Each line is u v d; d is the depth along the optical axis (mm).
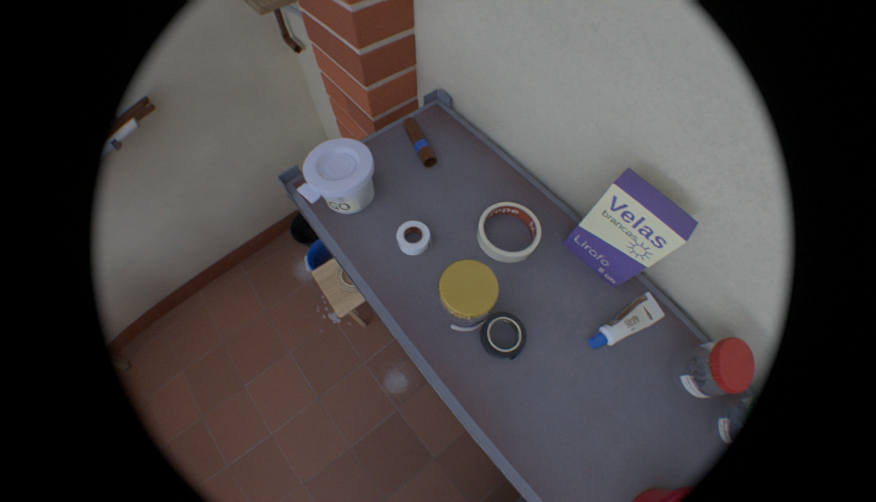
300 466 1381
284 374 1576
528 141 479
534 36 356
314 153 421
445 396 356
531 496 309
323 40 570
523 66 398
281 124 1397
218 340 1636
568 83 361
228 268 1821
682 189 321
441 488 1365
